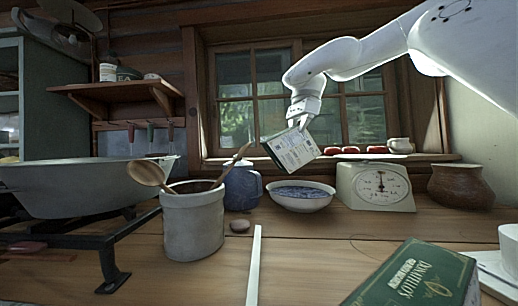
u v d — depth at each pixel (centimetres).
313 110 37.5
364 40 29.4
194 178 65.2
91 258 27.1
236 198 45.6
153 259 26.4
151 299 19.3
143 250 28.8
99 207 26.9
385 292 9.5
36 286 21.7
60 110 62.1
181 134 67.9
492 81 14.3
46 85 58.4
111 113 72.8
